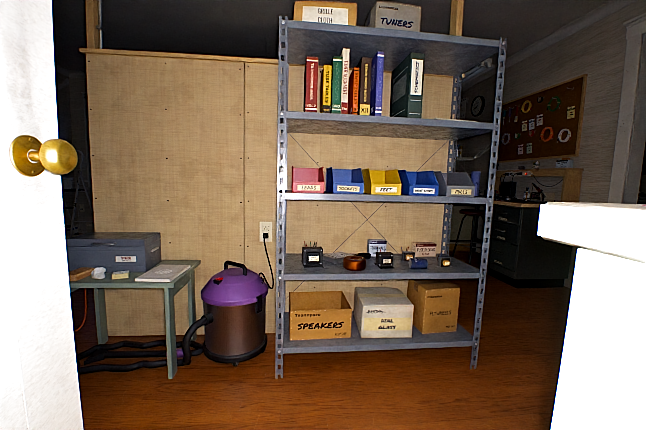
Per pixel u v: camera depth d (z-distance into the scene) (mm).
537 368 1469
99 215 1562
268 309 1726
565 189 2561
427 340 1438
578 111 2608
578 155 2622
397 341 1423
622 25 2249
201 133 1570
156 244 1502
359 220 1722
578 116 2608
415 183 1622
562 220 247
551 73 2914
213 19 2797
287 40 1293
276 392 1261
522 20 2635
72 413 545
